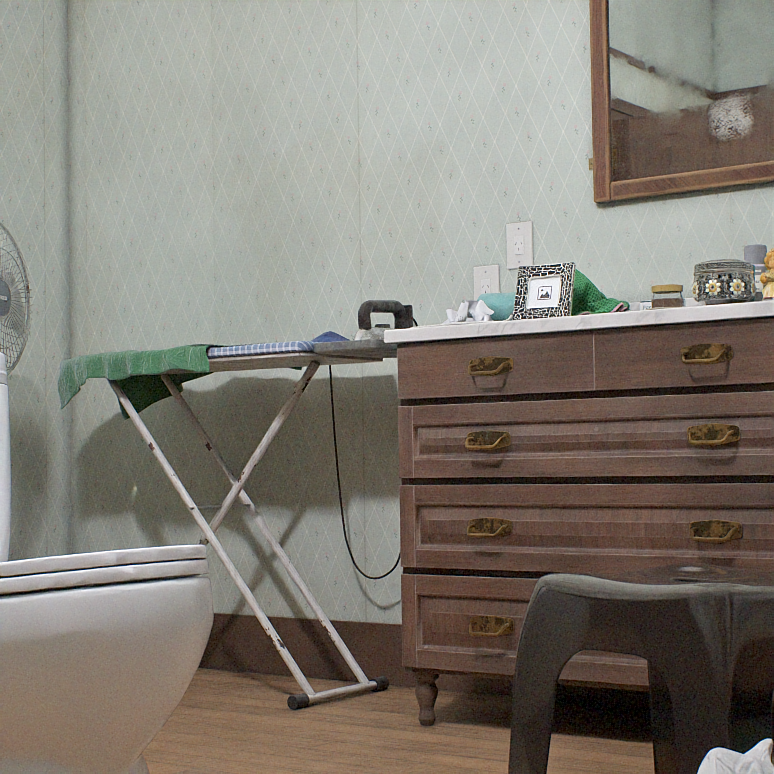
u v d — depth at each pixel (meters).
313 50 4.254
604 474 3.122
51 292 4.746
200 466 4.463
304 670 4.211
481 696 3.822
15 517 4.598
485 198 3.911
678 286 3.336
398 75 4.082
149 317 4.599
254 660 4.317
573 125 3.767
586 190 3.741
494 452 3.287
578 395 3.187
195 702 3.802
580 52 3.761
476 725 3.409
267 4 4.357
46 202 4.744
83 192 4.781
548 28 3.815
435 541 3.369
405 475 3.412
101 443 4.705
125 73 4.685
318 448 4.208
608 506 3.119
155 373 3.956
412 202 4.044
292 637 4.239
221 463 4.204
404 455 3.415
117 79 4.705
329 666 4.161
